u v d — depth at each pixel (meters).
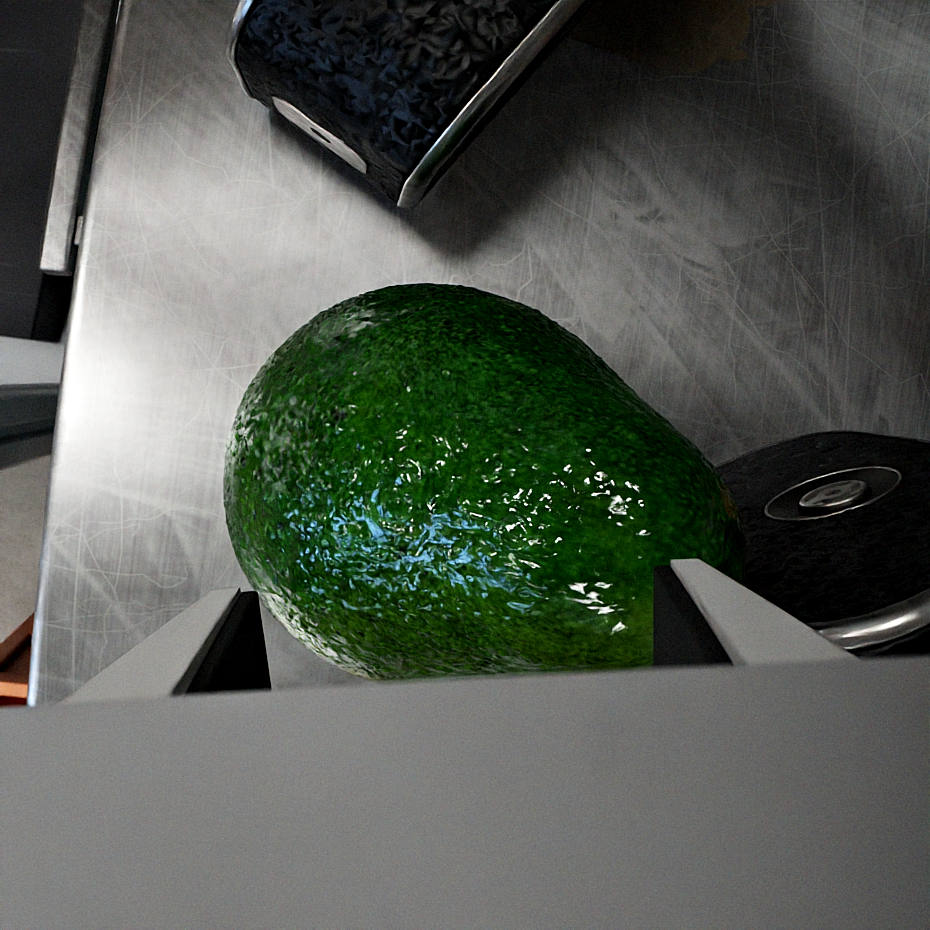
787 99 0.197
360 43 0.141
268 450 0.169
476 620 0.149
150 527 0.236
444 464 0.145
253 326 0.221
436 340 0.154
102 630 0.244
